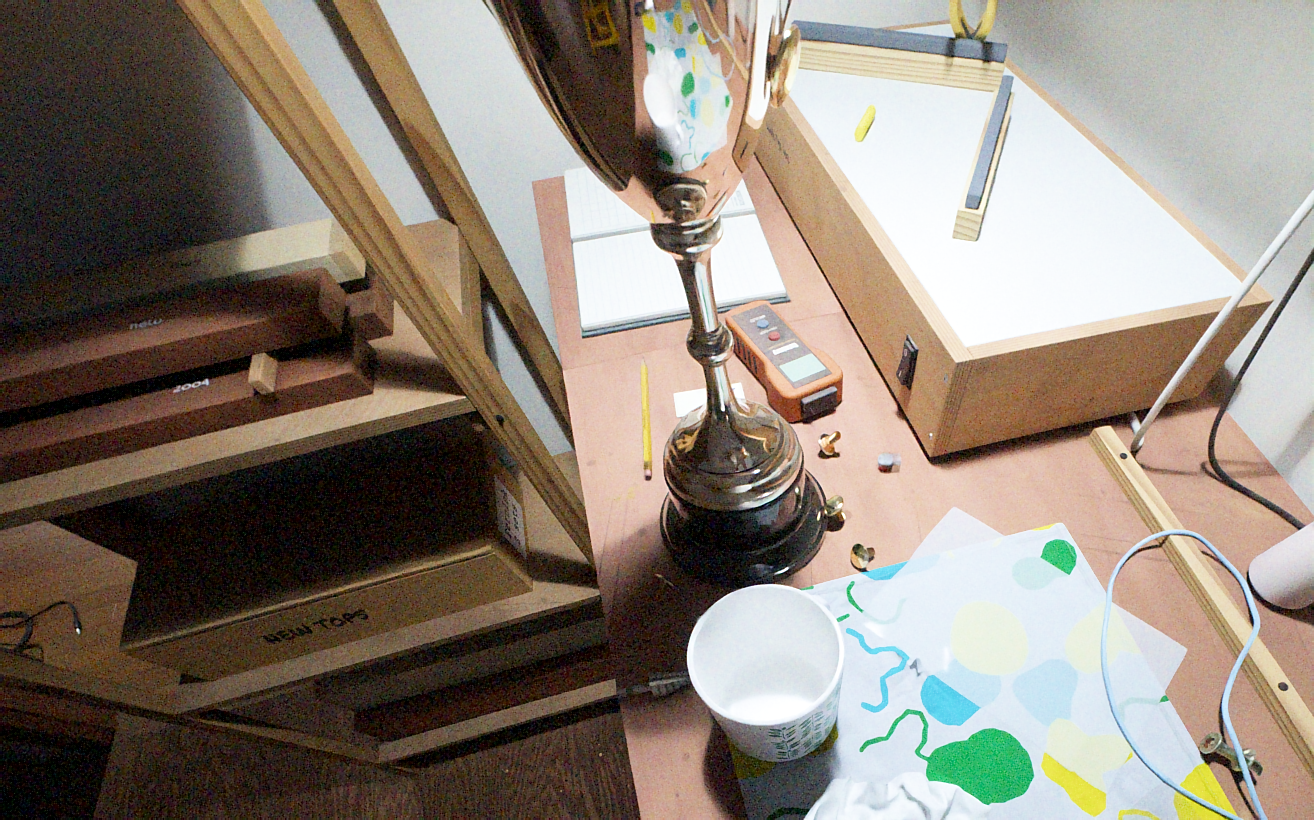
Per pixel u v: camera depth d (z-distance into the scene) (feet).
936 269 1.133
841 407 1.363
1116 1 1.316
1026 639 1.101
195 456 1.413
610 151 0.486
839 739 1.022
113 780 3.994
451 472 2.431
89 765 4.041
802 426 1.337
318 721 4.176
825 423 1.341
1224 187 1.220
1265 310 1.124
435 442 2.684
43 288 1.400
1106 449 1.266
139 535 2.482
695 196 0.544
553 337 2.391
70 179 1.493
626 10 0.382
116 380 1.339
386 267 1.148
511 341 2.347
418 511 2.345
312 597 2.178
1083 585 1.151
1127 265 1.143
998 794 0.981
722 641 0.899
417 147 1.600
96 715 4.066
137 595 2.191
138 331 1.319
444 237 1.797
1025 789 0.984
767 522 1.038
